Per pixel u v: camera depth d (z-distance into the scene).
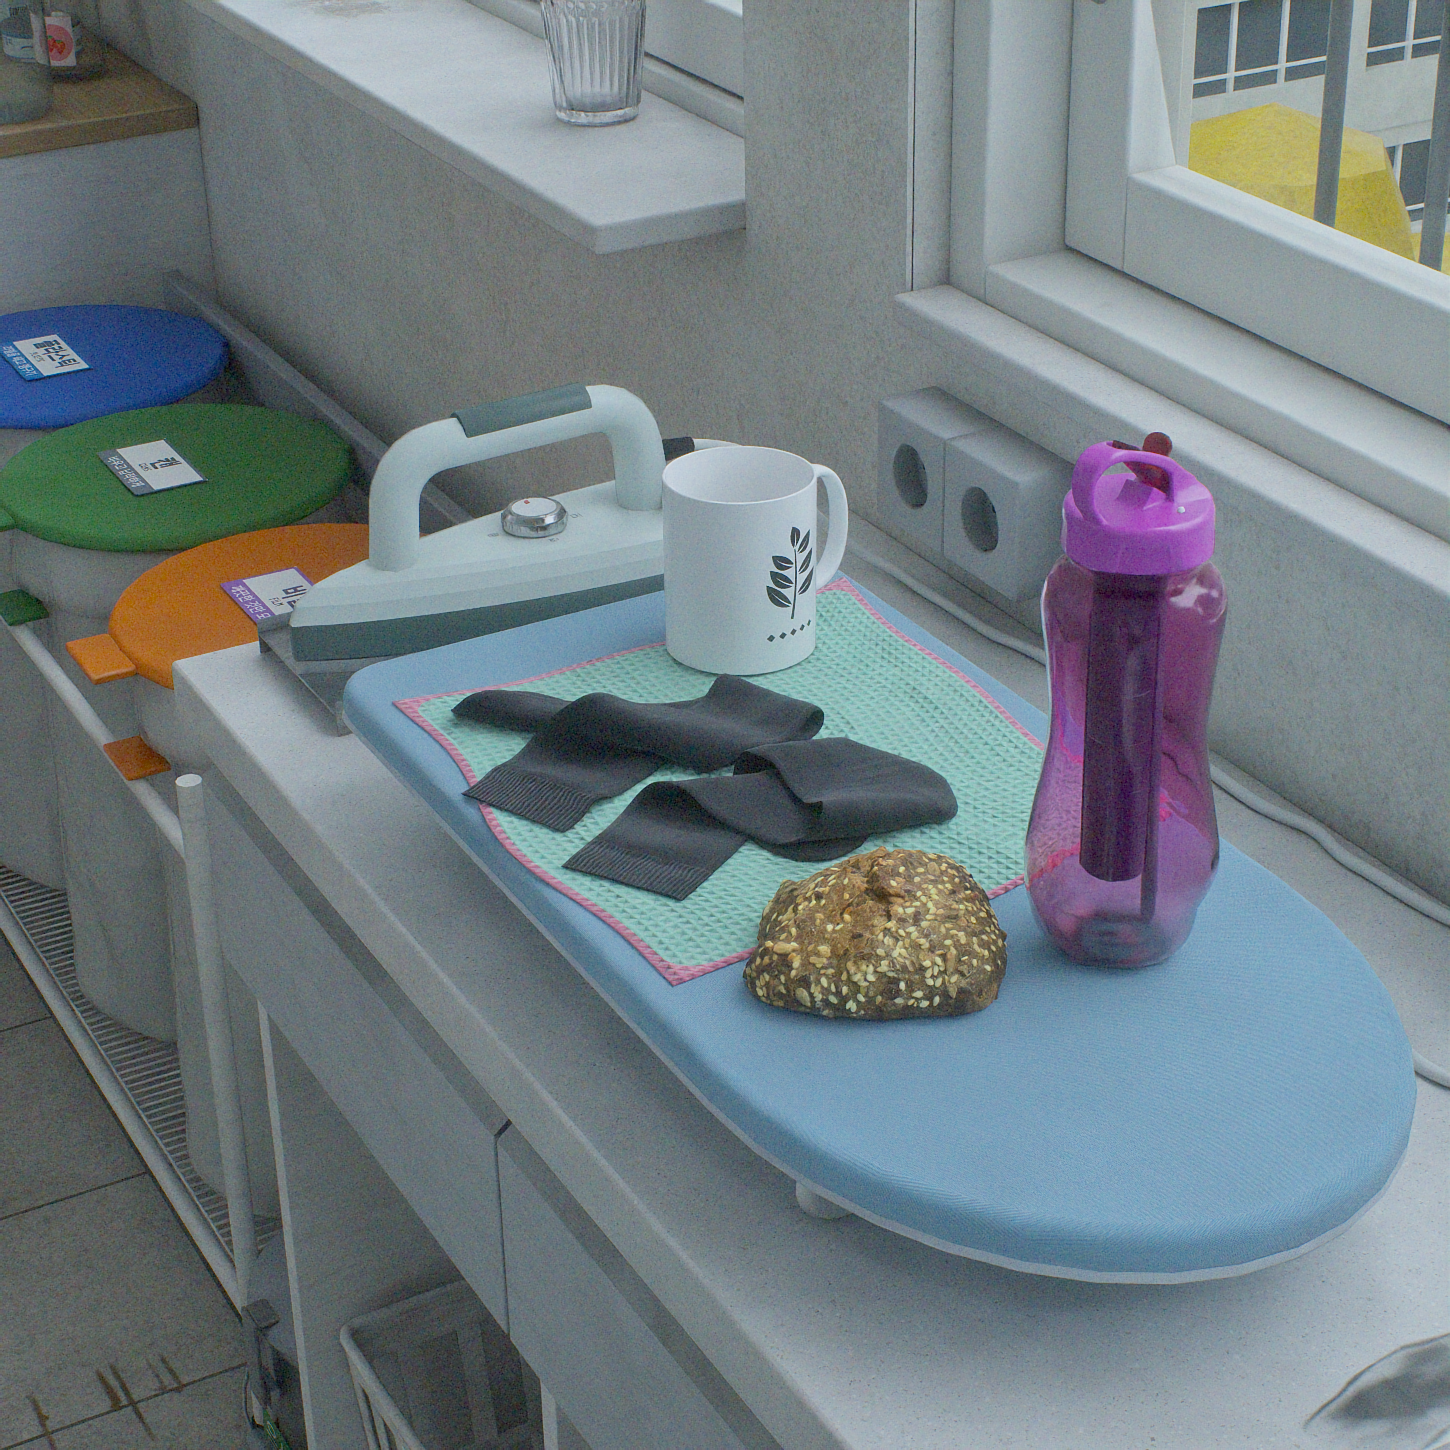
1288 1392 1.093
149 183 2.872
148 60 2.969
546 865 1.308
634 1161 1.231
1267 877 1.287
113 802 2.468
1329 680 1.448
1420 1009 1.324
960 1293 1.149
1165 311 1.618
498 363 2.325
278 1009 1.682
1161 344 1.571
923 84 1.671
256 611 2.183
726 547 1.438
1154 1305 1.140
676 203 1.873
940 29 1.662
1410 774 1.409
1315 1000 1.198
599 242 1.840
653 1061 1.298
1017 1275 1.158
